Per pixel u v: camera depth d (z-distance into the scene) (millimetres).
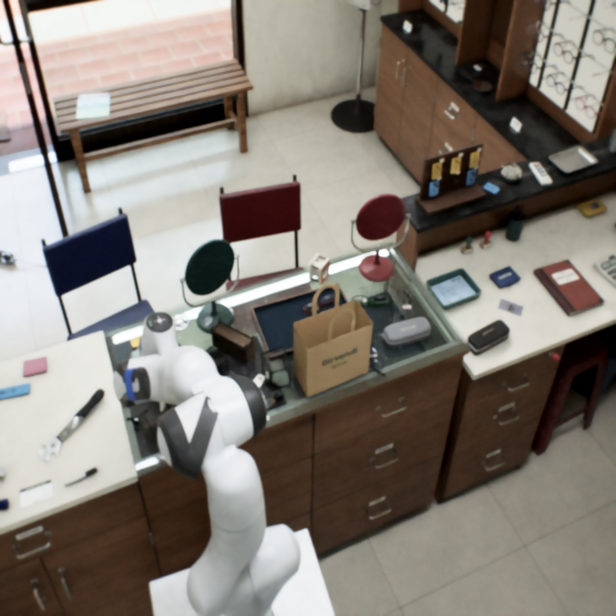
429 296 2420
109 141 4729
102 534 2034
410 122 4241
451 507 2884
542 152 3239
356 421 2244
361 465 2414
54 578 2061
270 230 3073
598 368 2898
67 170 4563
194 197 4357
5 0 3043
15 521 1828
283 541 1416
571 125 3327
